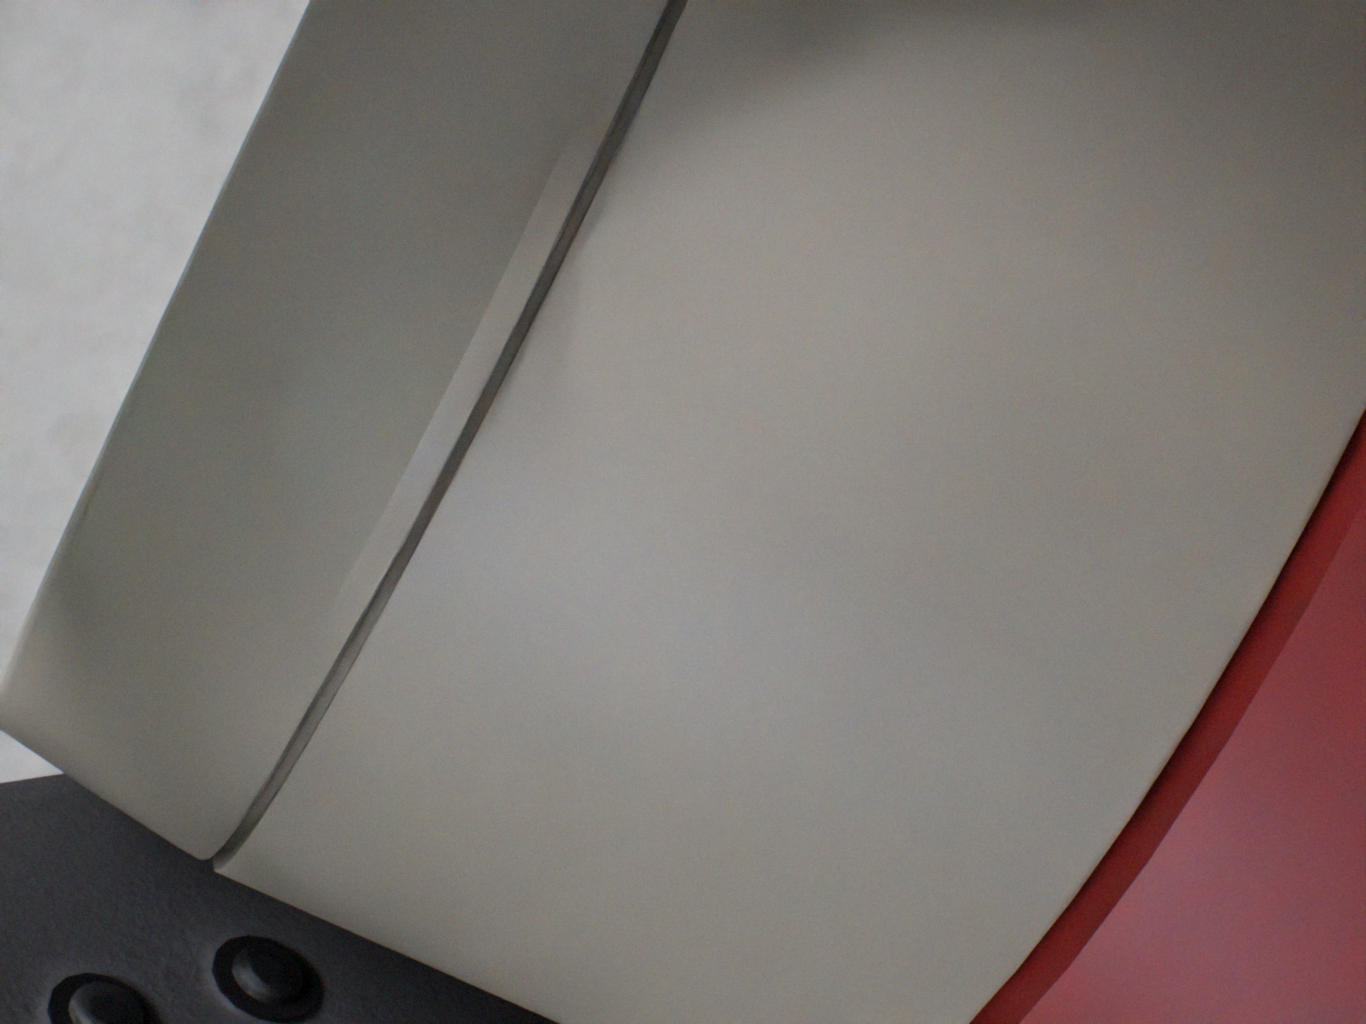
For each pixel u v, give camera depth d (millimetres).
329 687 97
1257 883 94
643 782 96
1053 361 90
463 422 89
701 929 100
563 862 99
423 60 89
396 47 89
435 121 89
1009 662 93
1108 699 93
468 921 104
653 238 89
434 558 93
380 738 97
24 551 326
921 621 92
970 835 95
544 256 88
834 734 94
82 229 313
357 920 108
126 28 306
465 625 94
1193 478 91
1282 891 94
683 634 93
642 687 94
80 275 315
